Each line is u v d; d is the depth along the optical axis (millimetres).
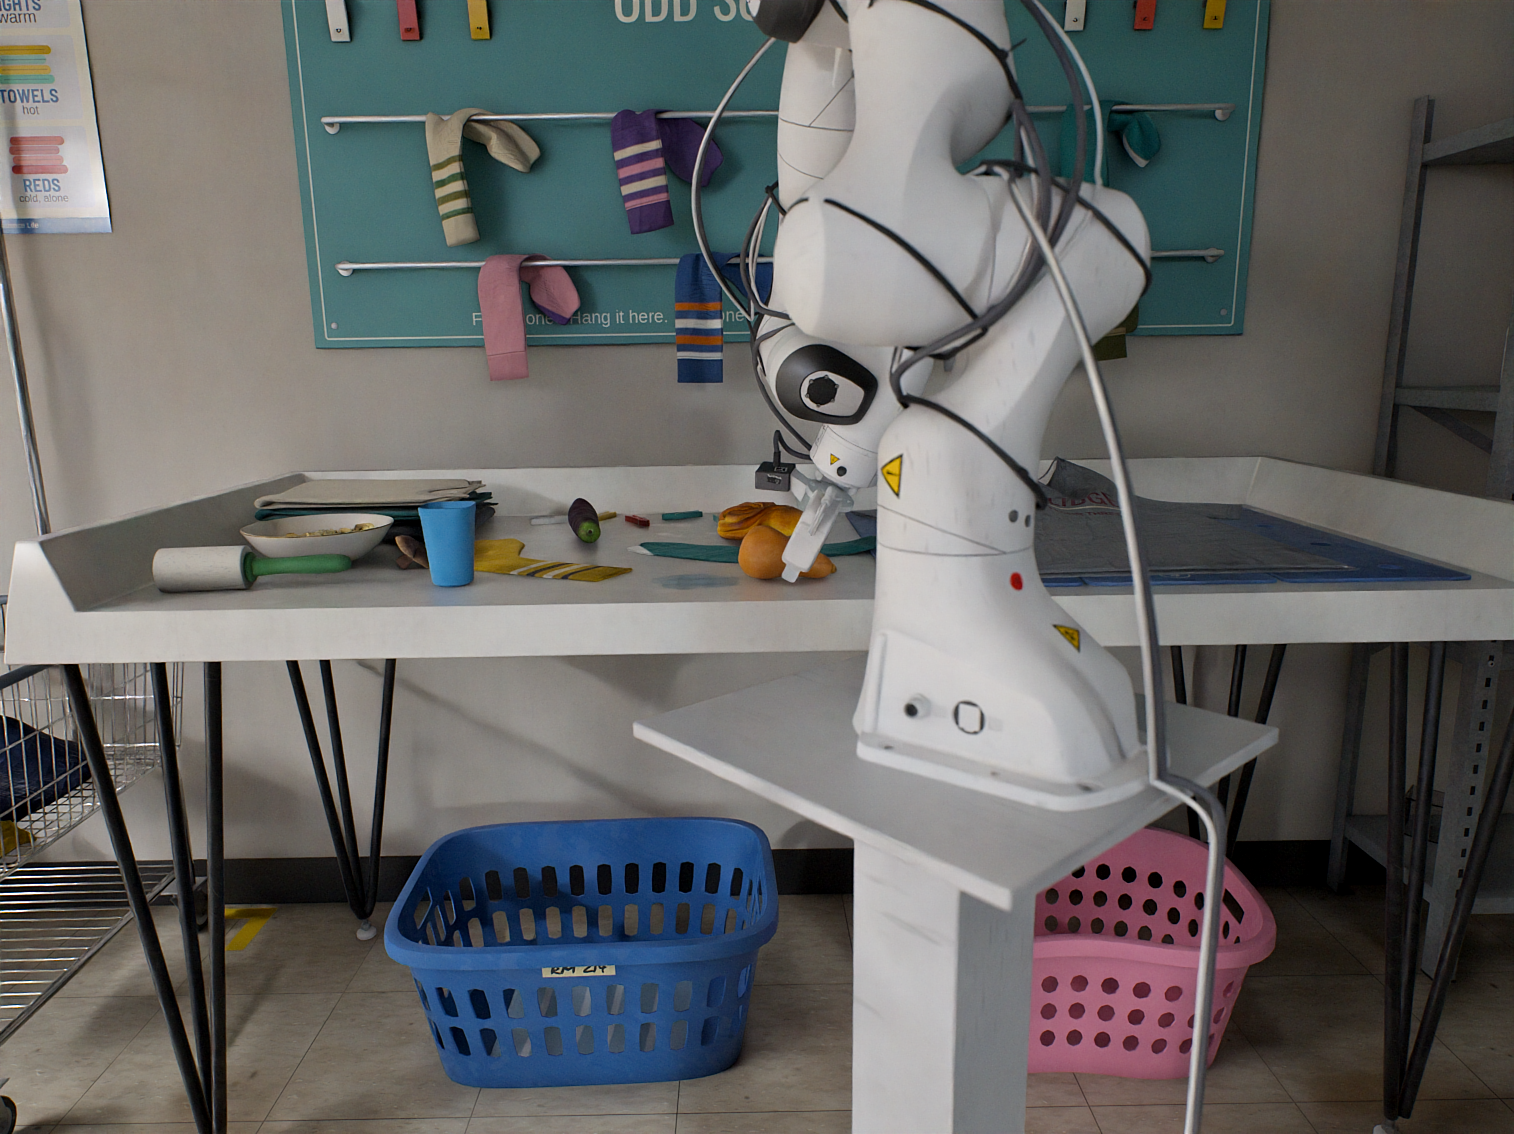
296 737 1999
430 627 1142
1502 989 1732
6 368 1849
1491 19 1745
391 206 1778
